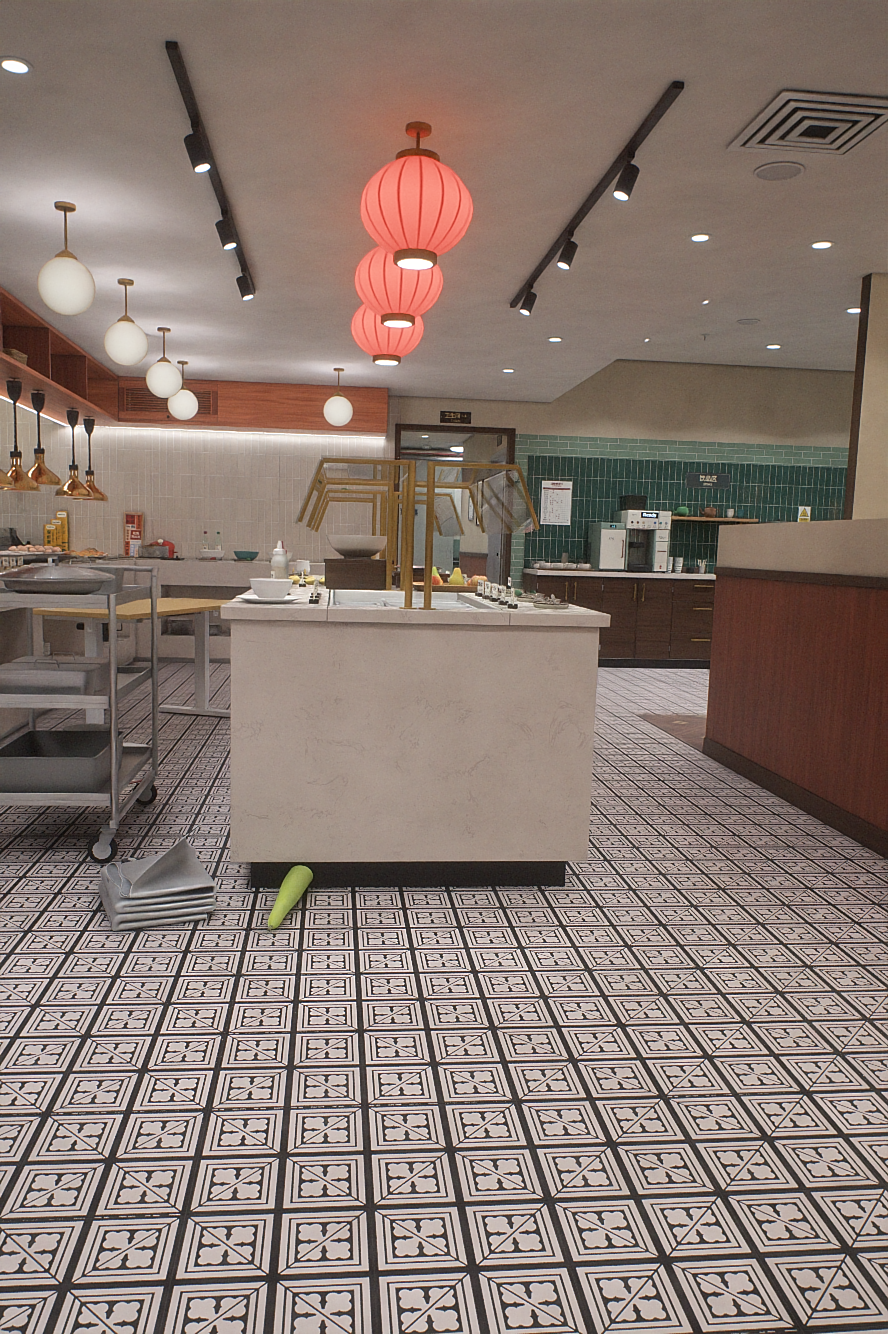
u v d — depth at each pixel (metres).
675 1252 1.559
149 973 2.508
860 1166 1.793
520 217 4.250
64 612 4.940
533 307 5.834
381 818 3.113
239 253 4.827
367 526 9.591
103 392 8.760
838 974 2.621
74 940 2.698
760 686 4.784
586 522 9.788
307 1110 1.923
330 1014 2.318
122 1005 2.332
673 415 9.741
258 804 3.069
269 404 8.915
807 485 9.961
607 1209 1.658
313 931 2.811
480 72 2.957
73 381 7.654
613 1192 1.702
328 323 6.419
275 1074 2.050
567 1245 1.569
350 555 4.302
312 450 9.443
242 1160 1.761
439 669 3.069
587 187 3.873
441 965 2.608
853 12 2.565
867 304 6.487
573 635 3.097
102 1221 1.592
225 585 8.745
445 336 6.715
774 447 9.884
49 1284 1.453
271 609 2.979
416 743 3.093
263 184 3.942
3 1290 1.439
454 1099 1.976
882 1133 1.899
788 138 3.301
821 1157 1.818
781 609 4.571
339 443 9.460
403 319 4.281
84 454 9.242
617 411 9.681
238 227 4.495
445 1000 2.407
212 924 2.840
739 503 9.916
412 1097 1.979
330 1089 1.999
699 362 9.654
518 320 6.179
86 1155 1.761
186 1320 1.394
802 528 4.377
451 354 7.340
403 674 3.060
